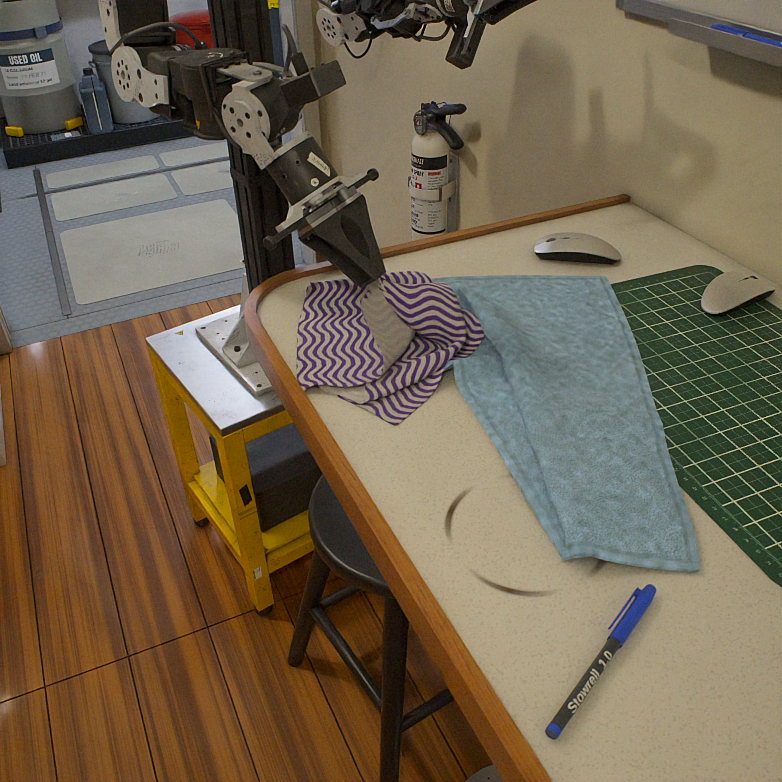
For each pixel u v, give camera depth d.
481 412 0.719
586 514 0.591
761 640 0.516
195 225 2.818
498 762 0.472
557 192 1.282
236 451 1.168
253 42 0.980
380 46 1.749
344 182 0.766
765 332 0.825
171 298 2.386
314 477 1.397
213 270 2.527
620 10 1.027
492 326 0.802
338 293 0.896
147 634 1.388
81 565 1.522
